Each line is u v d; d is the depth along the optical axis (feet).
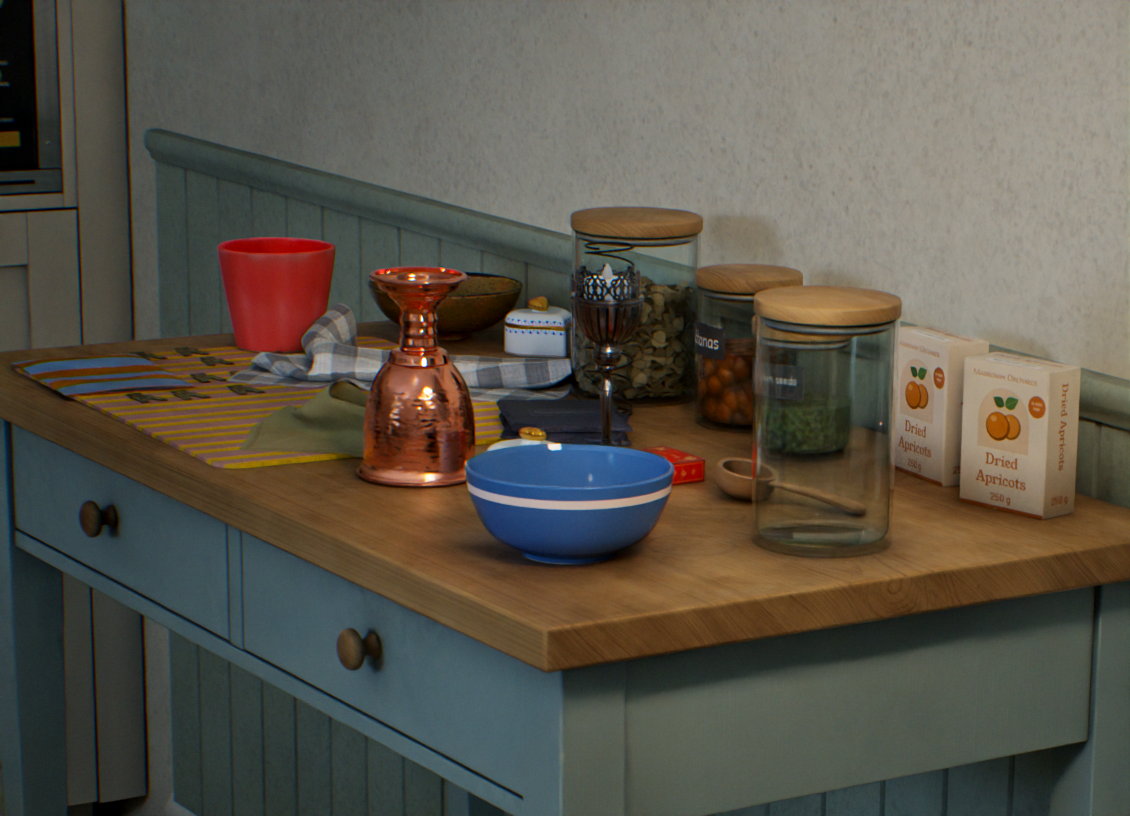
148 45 12.846
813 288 7.692
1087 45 8.236
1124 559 7.885
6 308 12.988
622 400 9.219
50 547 9.460
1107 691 8.089
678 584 7.311
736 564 7.512
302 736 12.494
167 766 13.666
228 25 12.238
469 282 10.472
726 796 7.458
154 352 9.844
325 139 11.718
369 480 8.203
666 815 7.365
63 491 9.304
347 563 7.626
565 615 7.014
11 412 9.228
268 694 12.694
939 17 8.713
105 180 13.088
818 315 7.438
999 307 8.672
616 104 10.090
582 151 10.291
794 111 9.318
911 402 8.473
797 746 7.551
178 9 12.576
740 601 7.207
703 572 7.427
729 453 8.708
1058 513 8.106
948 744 7.834
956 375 8.330
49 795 9.939
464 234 10.865
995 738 7.923
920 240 8.915
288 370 9.419
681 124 9.807
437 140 11.047
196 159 12.483
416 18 11.051
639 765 7.286
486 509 7.382
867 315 7.466
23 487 9.551
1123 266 8.238
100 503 9.094
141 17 12.864
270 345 9.810
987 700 7.878
